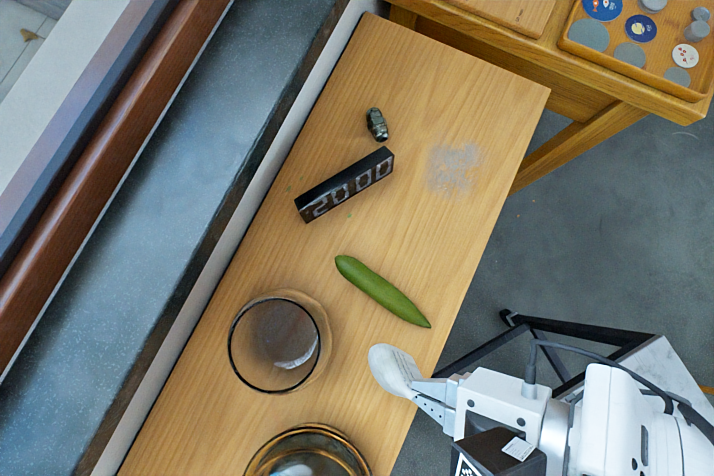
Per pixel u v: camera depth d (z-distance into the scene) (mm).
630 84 552
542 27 552
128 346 326
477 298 1286
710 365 1251
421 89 560
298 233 521
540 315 1277
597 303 1285
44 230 303
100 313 331
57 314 330
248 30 380
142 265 338
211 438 475
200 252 350
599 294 1290
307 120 550
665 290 1293
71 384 320
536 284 1295
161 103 355
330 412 481
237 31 379
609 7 566
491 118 552
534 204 1344
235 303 504
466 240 521
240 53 375
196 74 371
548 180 1360
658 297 1289
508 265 1306
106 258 339
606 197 1350
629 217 1338
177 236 343
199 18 352
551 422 237
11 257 294
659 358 625
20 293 300
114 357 324
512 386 276
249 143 359
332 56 543
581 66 559
